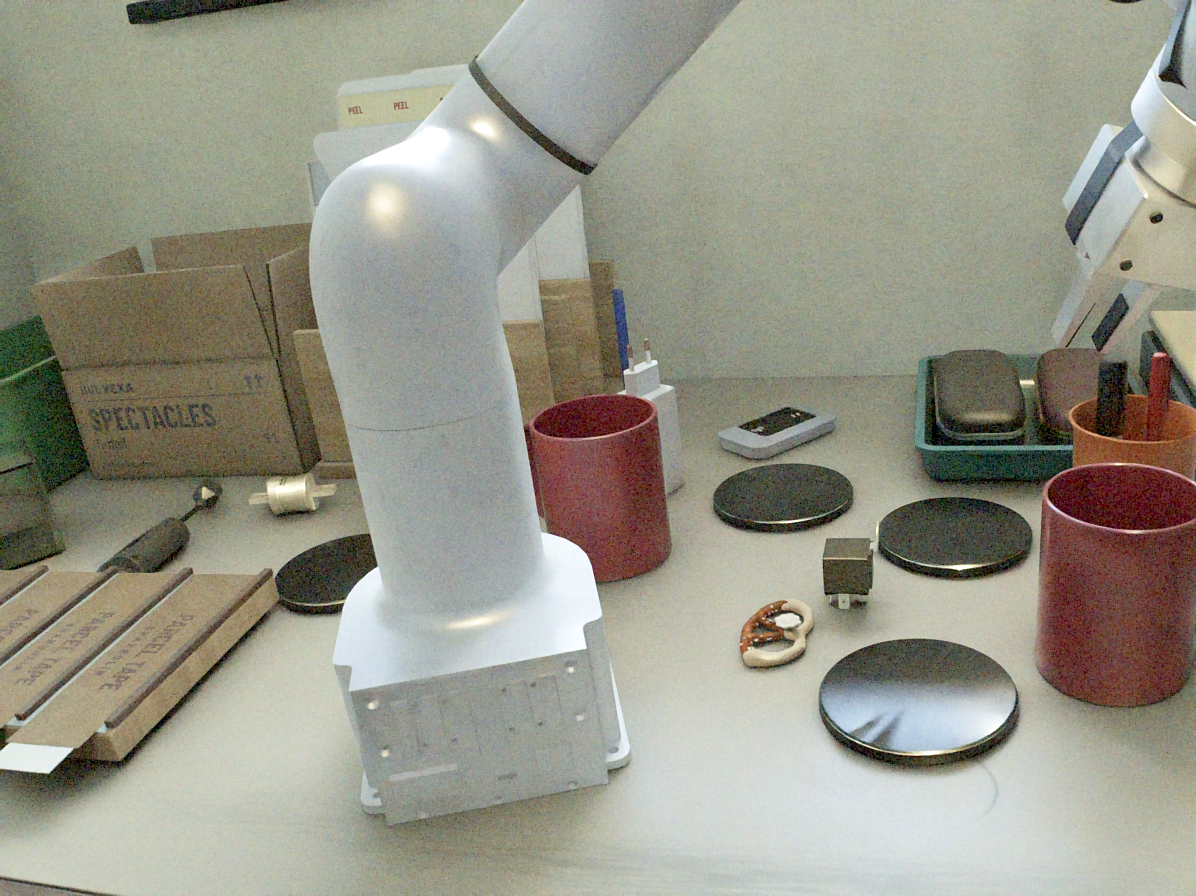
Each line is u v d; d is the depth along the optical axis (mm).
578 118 531
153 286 827
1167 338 830
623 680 583
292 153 1030
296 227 971
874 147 944
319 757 538
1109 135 489
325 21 970
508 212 502
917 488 777
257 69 999
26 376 872
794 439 859
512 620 499
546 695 478
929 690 540
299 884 455
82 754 533
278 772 528
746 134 957
